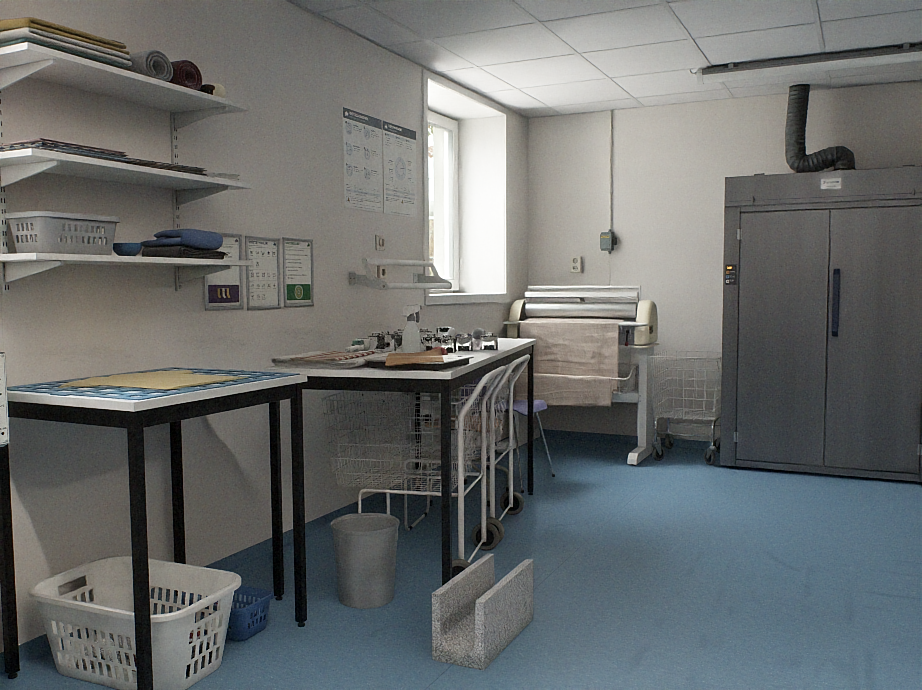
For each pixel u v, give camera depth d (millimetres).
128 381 2515
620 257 5991
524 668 2506
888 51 4333
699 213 5727
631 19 3914
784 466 5051
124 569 2757
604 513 4209
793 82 5137
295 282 3732
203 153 3196
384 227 4411
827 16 3874
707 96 5526
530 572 2839
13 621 2442
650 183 5860
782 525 3973
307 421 3844
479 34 4138
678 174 5771
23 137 2509
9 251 2479
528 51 4444
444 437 2852
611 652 2611
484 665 2496
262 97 3497
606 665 2522
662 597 3069
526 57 4561
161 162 2712
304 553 2815
